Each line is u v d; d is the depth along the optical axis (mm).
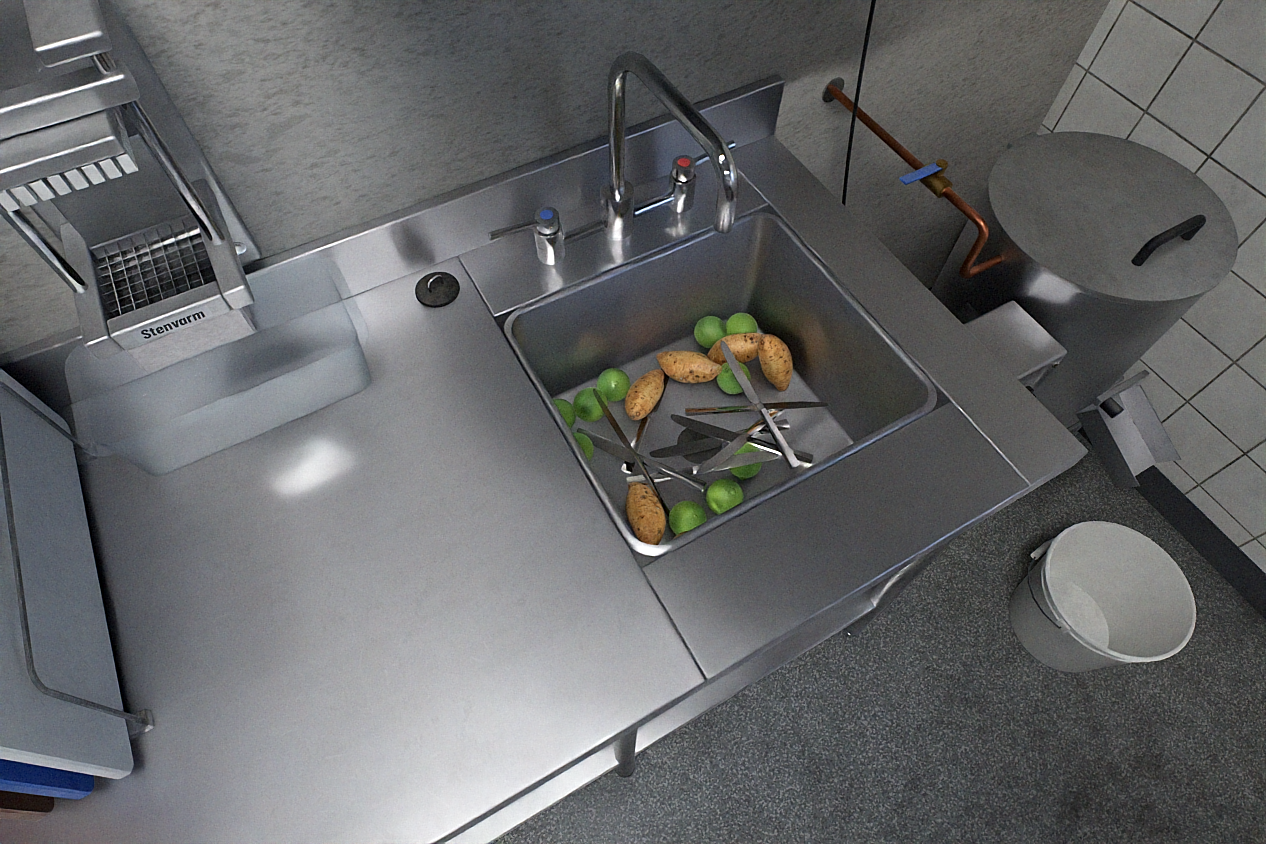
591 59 964
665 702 761
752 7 1030
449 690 766
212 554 841
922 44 1273
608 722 751
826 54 1174
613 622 804
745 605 814
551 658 783
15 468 751
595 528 860
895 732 1582
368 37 802
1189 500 1761
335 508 872
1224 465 1649
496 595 819
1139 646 1567
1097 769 1546
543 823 1490
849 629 1642
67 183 600
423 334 1006
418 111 898
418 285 1043
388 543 849
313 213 933
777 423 1203
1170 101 1434
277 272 947
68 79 586
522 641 792
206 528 858
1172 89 1422
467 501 877
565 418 1161
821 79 1213
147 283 739
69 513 815
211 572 830
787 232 1112
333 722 749
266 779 722
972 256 1115
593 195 1125
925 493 886
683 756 1556
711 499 1095
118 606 809
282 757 732
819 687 1630
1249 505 1635
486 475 895
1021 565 1778
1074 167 1227
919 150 1526
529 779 723
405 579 827
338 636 794
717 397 1239
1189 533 1797
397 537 853
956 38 1306
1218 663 1660
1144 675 1646
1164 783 1532
